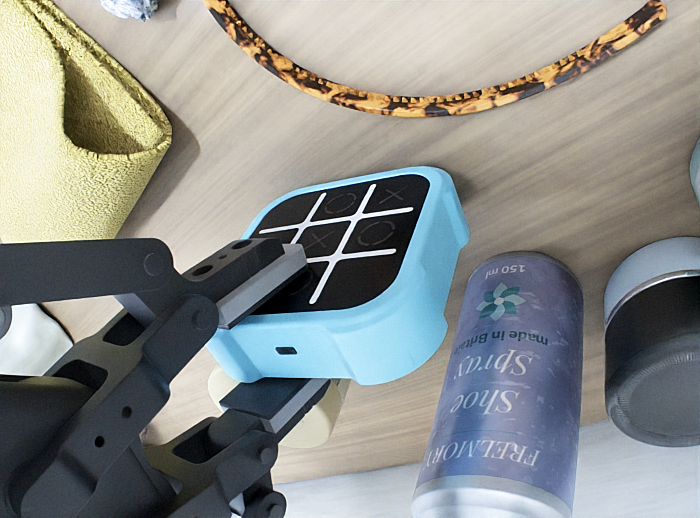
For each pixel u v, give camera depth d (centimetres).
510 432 14.1
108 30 18.5
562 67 14.5
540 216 18.6
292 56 17.4
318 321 13.8
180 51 18.4
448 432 15.2
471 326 18.2
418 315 13.7
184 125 20.7
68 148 17.4
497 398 15.1
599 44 13.7
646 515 19.9
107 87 19.1
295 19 16.4
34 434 9.3
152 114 20.1
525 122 16.5
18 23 17.9
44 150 19.0
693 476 19.5
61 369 12.0
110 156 18.1
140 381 10.8
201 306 12.8
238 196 22.4
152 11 17.0
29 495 8.4
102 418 10.1
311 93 17.4
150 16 16.9
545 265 19.1
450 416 15.7
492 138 17.2
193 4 16.9
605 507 21.8
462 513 13.1
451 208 16.9
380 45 16.2
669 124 14.8
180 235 25.3
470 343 17.5
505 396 15.1
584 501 22.9
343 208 18.1
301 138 19.5
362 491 35.4
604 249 18.6
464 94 16.0
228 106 19.5
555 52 14.6
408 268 14.1
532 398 15.0
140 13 16.0
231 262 14.2
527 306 17.6
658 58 13.6
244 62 18.0
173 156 22.0
